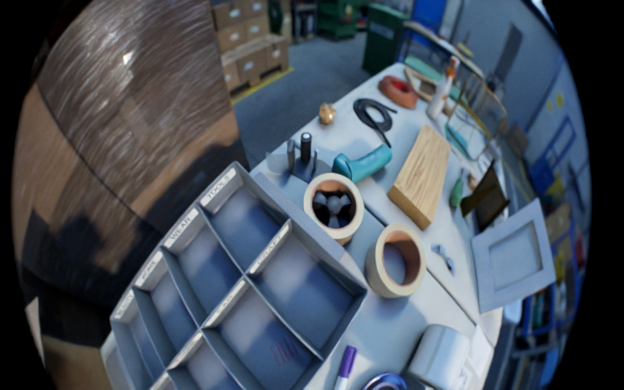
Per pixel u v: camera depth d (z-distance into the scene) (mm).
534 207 121
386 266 278
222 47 1565
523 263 134
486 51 1753
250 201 329
